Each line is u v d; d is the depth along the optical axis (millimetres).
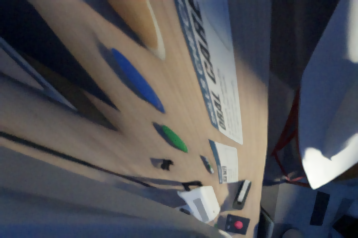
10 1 255
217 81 292
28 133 339
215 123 310
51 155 353
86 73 269
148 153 337
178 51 283
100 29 281
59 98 279
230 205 486
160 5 273
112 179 370
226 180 402
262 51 293
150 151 335
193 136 319
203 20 276
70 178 52
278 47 713
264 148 353
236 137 325
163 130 317
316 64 394
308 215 1446
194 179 371
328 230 1705
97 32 282
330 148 466
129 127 319
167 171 355
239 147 339
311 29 726
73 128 329
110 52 287
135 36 281
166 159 341
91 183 55
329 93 422
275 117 783
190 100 299
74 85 297
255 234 614
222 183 406
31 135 340
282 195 1215
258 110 314
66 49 263
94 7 276
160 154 336
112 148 338
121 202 51
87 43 286
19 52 271
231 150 339
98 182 57
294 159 949
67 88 289
